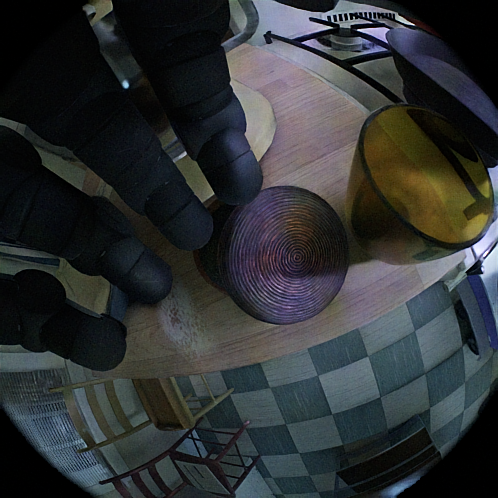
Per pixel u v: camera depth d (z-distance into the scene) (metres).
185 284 0.188
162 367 0.183
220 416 1.004
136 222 0.246
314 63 0.213
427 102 0.097
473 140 0.071
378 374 0.711
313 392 0.832
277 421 0.859
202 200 0.180
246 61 0.236
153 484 0.463
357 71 0.147
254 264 0.099
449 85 0.080
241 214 0.099
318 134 0.159
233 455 0.884
